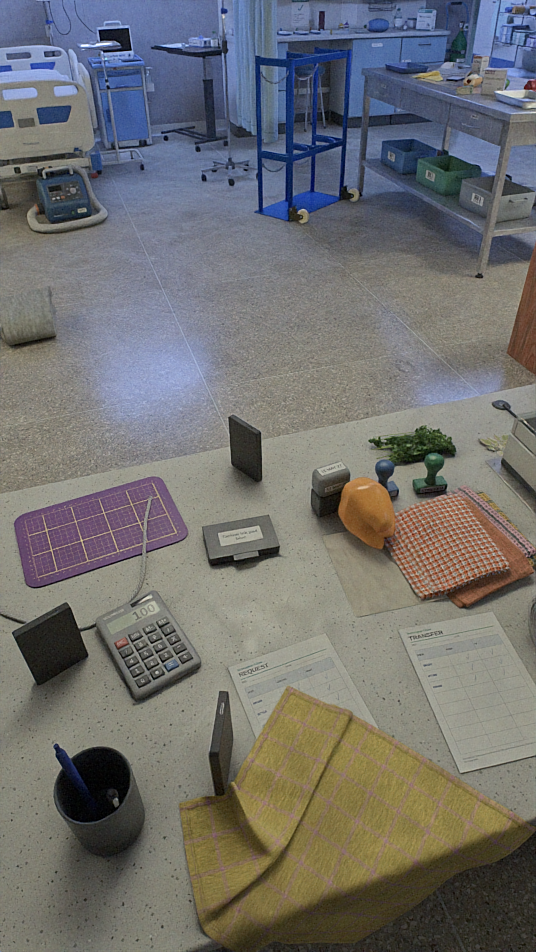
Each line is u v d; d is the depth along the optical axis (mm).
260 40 4721
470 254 3900
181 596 934
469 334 3086
